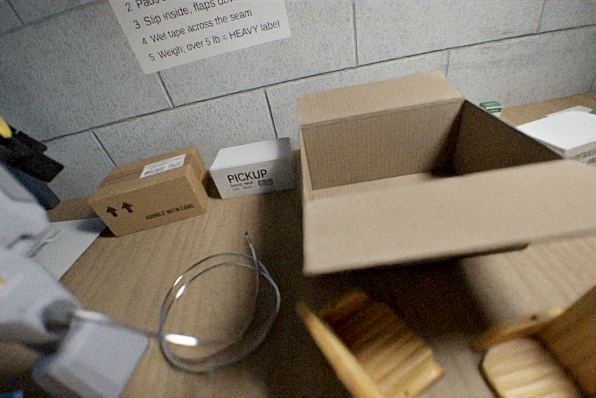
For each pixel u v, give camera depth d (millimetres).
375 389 206
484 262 310
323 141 426
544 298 263
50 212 632
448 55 540
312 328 197
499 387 209
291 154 523
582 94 606
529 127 408
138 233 489
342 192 464
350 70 544
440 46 528
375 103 415
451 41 524
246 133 609
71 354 228
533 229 163
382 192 241
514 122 556
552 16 504
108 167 628
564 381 201
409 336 256
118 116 557
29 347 217
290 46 507
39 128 553
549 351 219
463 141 409
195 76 524
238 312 320
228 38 486
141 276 399
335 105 431
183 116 571
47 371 218
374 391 184
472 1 481
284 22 479
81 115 547
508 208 186
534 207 181
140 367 286
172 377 272
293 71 536
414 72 557
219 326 310
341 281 328
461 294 285
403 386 223
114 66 497
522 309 259
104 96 529
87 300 380
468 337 250
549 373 208
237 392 250
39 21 438
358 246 182
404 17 491
